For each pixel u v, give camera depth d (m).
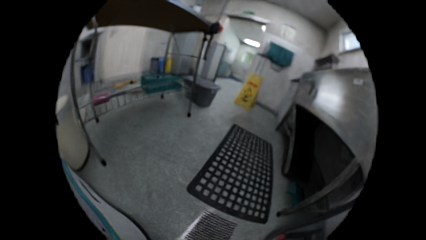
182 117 0.805
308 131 0.719
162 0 0.102
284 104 1.446
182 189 0.341
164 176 0.359
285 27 0.972
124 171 0.263
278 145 0.910
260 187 0.440
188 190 0.346
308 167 0.514
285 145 0.958
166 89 0.541
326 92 0.313
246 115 1.307
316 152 0.689
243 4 1.048
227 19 1.469
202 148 0.599
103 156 0.225
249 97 1.422
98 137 0.267
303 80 0.740
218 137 0.741
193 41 1.861
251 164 0.596
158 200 0.250
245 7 1.089
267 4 0.791
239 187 0.423
